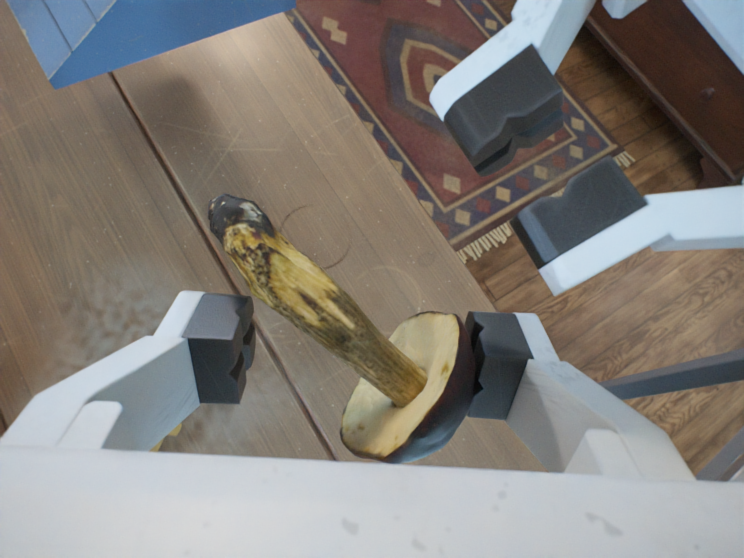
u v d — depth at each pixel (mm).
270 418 369
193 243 408
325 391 382
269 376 380
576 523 52
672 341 1296
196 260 404
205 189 427
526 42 74
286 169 445
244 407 369
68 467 53
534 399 89
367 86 1442
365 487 54
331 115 472
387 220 441
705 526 53
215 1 296
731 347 1314
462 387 82
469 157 80
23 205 399
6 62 443
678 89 1391
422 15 1571
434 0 1602
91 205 407
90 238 398
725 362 669
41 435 65
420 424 80
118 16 271
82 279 385
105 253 395
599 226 70
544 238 73
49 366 360
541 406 88
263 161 445
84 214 404
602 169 70
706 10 82
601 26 1497
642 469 68
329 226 431
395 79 1466
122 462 55
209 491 52
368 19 1533
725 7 81
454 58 1527
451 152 1402
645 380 828
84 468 53
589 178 70
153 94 453
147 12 278
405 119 1420
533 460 386
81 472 53
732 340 1322
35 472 52
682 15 1288
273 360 385
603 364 1246
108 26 272
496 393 94
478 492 55
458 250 1296
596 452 70
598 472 68
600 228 70
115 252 396
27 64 445
